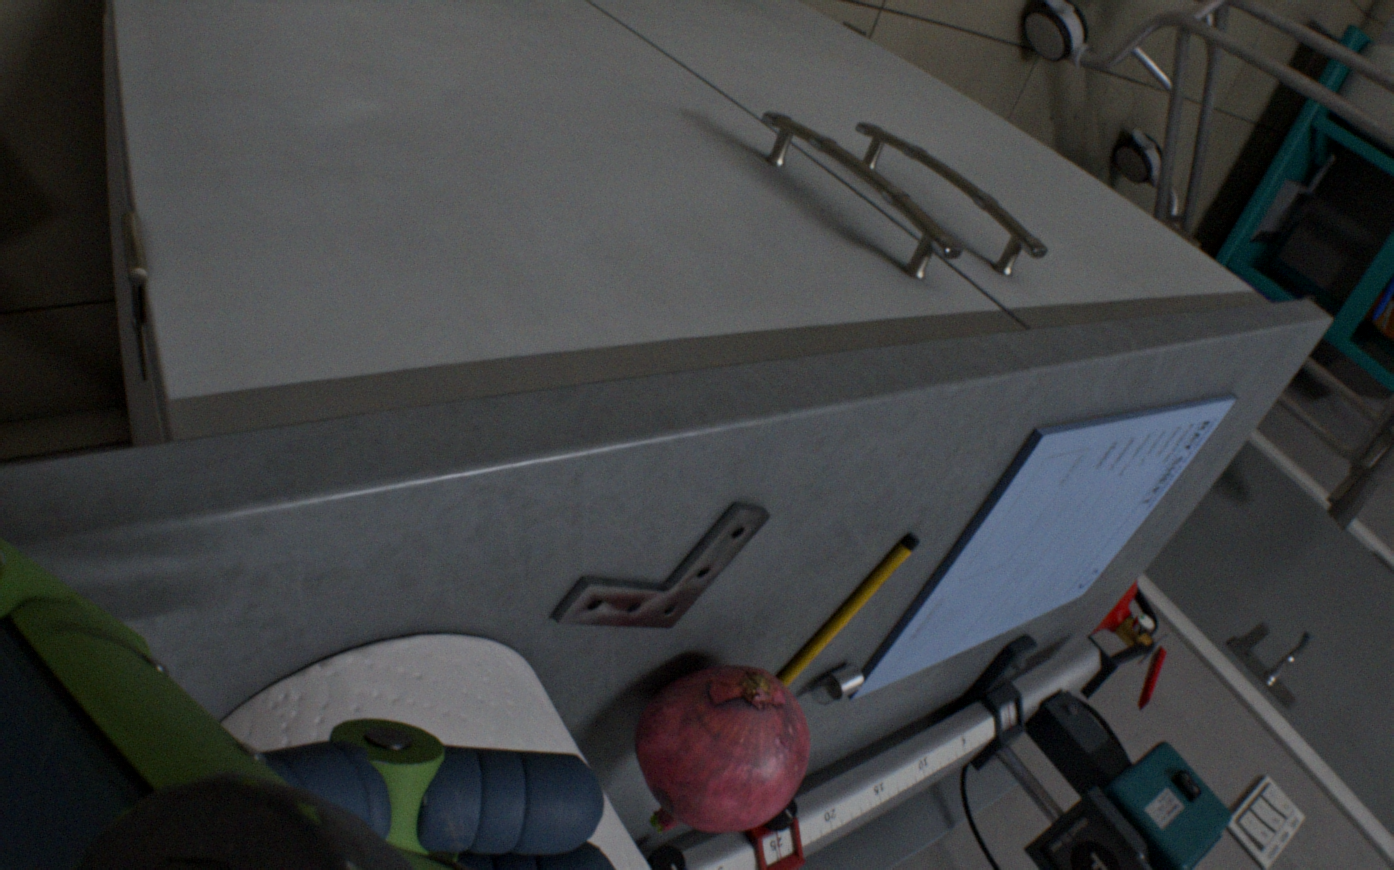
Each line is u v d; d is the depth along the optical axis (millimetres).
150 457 198
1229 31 1837
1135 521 636
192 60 437
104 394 1034
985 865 906
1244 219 2242
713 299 377
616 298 355
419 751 102
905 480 369
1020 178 699
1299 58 2118
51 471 185
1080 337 416
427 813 99
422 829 99
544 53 592
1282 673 1320
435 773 102
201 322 272
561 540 268
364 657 246
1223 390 569
